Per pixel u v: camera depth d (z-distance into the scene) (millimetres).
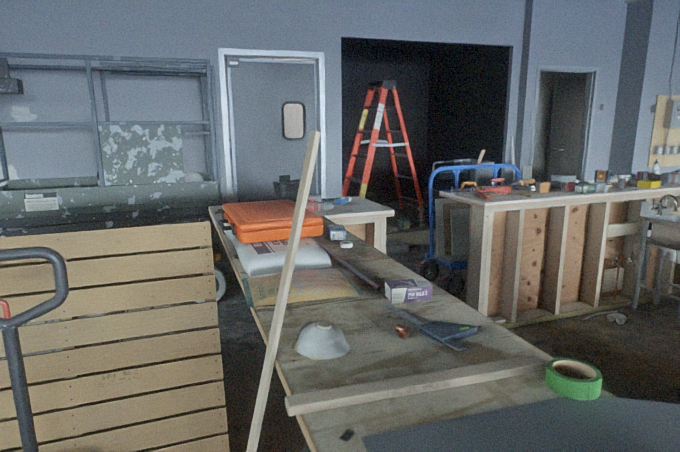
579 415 845
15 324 1078
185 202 3588
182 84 4142
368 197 6329
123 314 1642
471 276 3257
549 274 3485
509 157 5719
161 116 4138
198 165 4329
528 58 5384
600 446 765
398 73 7022
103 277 1625
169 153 3484
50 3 3699
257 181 4593
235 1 4151
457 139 6628
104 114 3984
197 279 1727
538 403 881
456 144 6662
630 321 3433
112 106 3992
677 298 3282
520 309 3526
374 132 5498
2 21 3620
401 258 5032
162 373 1679
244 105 4399
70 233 1596
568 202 3286
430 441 780
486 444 772
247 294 1362
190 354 1712
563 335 3220
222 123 4325
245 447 2143
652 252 3895
